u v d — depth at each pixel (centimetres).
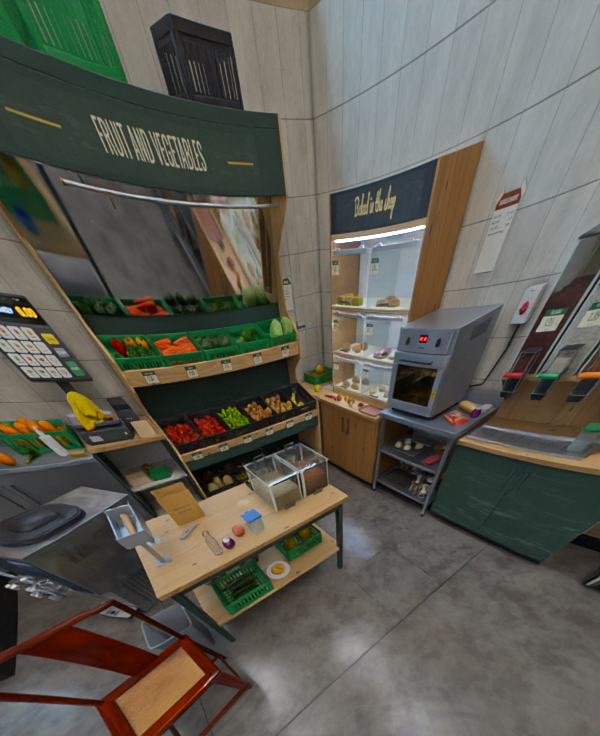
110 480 227.9
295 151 242.9
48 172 183.1
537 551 201.5
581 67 155.6
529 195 171.7
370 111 213.6
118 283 210.8
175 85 192.1
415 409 212.3
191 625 150.8
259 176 207.7
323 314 302.2
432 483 232.9
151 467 264.9
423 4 185.5
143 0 192.2
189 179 191.0
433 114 191.0
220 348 237.8
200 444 246.2
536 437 186.0
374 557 232.4
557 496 174.5
